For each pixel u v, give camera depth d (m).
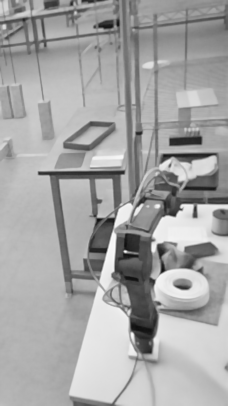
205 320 1.419
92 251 2.654
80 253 3.098
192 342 1.361
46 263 3.073
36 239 3.352
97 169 2.228
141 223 1.160
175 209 1.438
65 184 4.034
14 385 2.249
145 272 1.107
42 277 2.949
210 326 1.400
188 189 2.196
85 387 1.294
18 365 2.354
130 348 1.367
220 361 1.285
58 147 2.567
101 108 3.011
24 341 2.492
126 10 1.730
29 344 2.466
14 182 4.267
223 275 1.579
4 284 2.961
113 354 1.377
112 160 2.256
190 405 1.186
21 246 3.309
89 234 3.277
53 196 2.432
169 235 1.846
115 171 2.192
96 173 2.234
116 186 2.267
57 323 2.563
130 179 2.089
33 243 3.313
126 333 1.440
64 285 2.838
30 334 2.529
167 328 1.426
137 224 1.159
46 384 2.218
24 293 2.844
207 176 2.277
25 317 2.655
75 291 2.770
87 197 3.755
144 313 1.265
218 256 1.678
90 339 1.446
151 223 1.158
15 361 2.381
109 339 1.432
